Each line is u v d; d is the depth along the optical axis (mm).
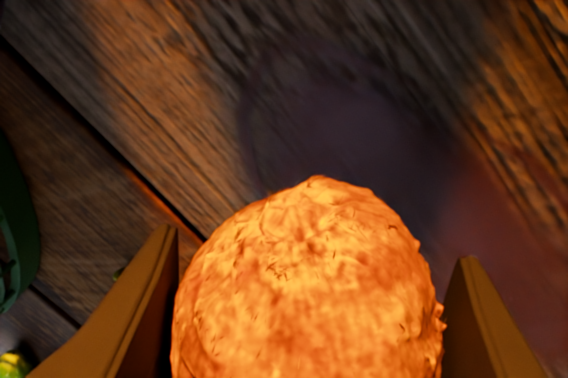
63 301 285
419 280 87
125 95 165
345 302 80
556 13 105
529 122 122
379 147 141
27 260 248
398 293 83
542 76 114
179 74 152
